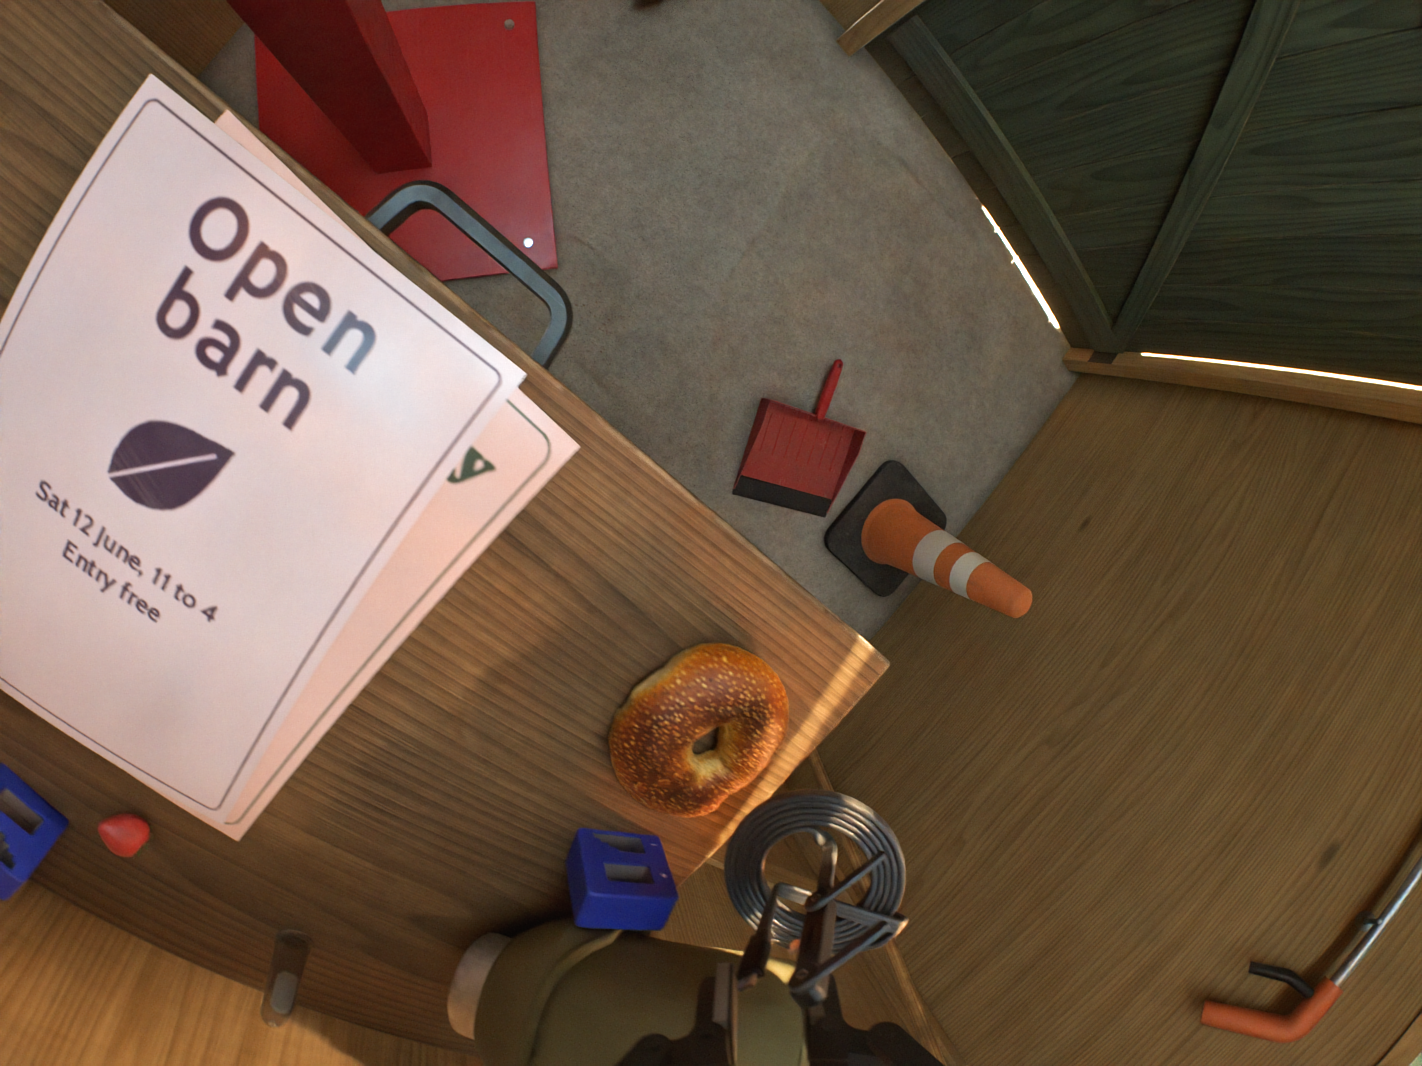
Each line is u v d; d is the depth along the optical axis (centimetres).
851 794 123.5
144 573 20.5
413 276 21.4
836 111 108.1
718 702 27.7
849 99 108.0
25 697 19.6
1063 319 134.9
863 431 125.7
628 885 28.3
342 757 26.1
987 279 129.5
